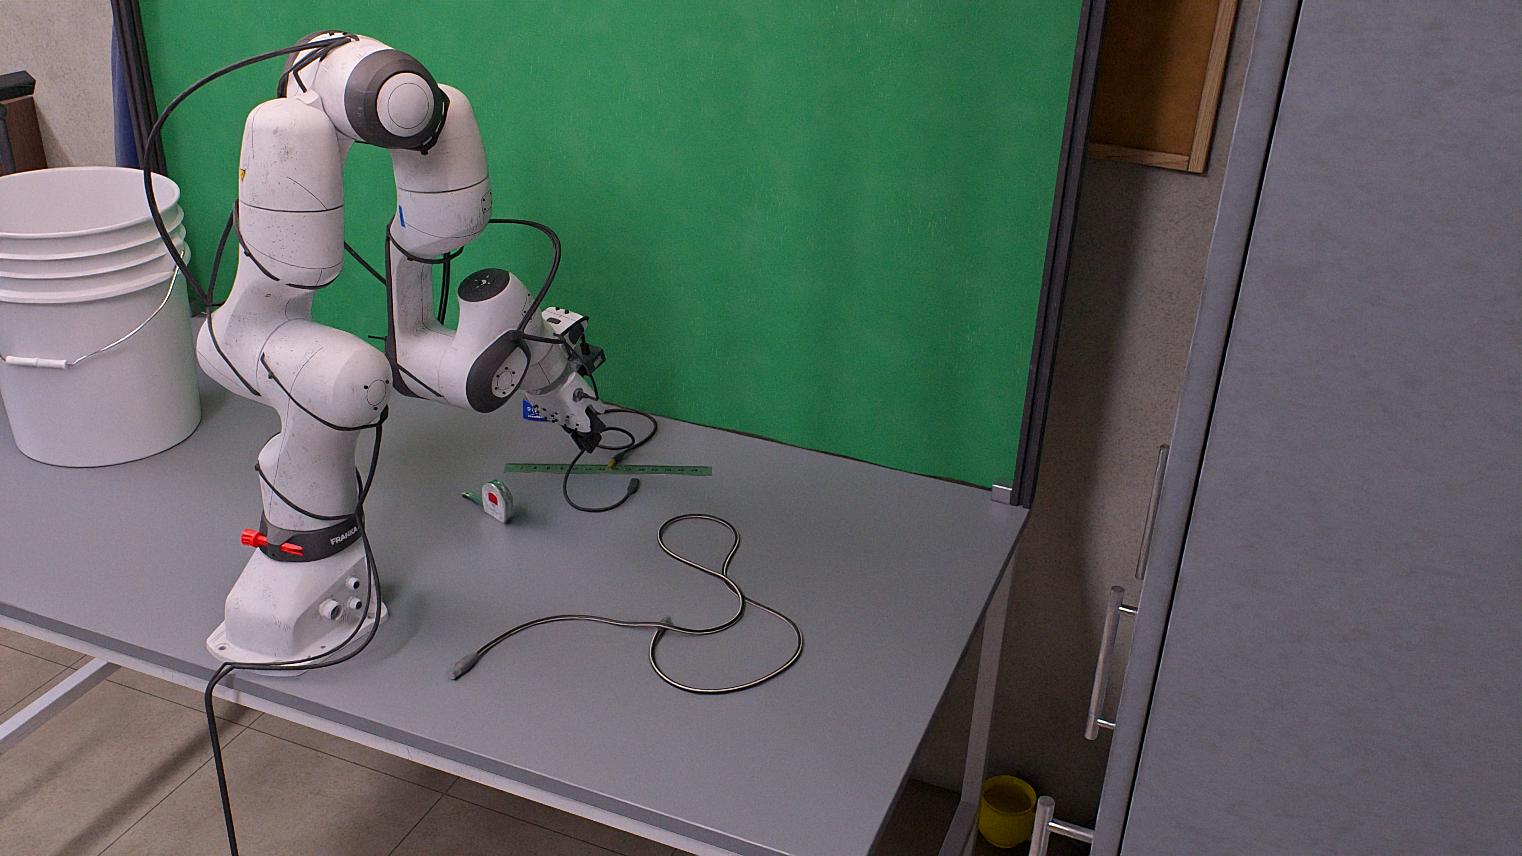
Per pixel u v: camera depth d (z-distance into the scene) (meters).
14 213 2.108
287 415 1.599
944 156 1.933
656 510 2.031
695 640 1.758
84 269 1.932
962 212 1.961
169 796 2.585
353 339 1.596
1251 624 0.845
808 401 2.180
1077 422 2.260
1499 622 0.786
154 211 1.553
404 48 2.192
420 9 2.150
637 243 2.178
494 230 2.266
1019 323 1.996
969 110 1.896
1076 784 2.561
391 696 1.639
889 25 1.886
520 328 1.791
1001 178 1.920
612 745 1.578
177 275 2.068
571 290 2.266
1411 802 0.854
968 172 1.933
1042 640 2.459
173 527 1.941
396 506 2.013
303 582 1.683
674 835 1.508
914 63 1.893
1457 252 0.714
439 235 1.674
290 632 1.667
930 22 1.862
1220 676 0.868
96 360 1.998
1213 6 1.913
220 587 1.819
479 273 1.808
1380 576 0.801
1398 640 0.814
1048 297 1.932
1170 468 0.833
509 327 1.799
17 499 1.990
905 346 2.075
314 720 1.657
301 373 1.567
